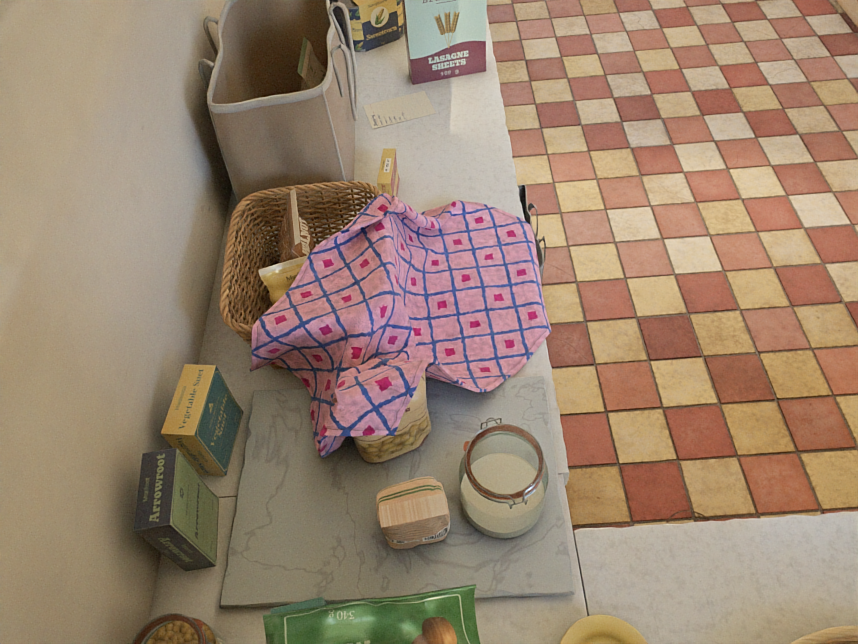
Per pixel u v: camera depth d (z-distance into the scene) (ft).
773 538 2.771
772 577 2.681
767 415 5.869
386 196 3.385
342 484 2.970
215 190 3.964
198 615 2.732
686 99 8.566
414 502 2.563
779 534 2.779
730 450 5.697
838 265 6.811
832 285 6.667
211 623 2.711
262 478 3.011
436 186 4.172
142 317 2.887
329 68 3.431
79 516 2.298
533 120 8.504
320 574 2.742
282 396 3.261
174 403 2.842
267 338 2.970
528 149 8.181
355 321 2.939
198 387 2.883
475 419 3.121
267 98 3.352
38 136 0.314
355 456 3.047
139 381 2.815
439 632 2.201
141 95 3.042
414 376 2.620
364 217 3.266
